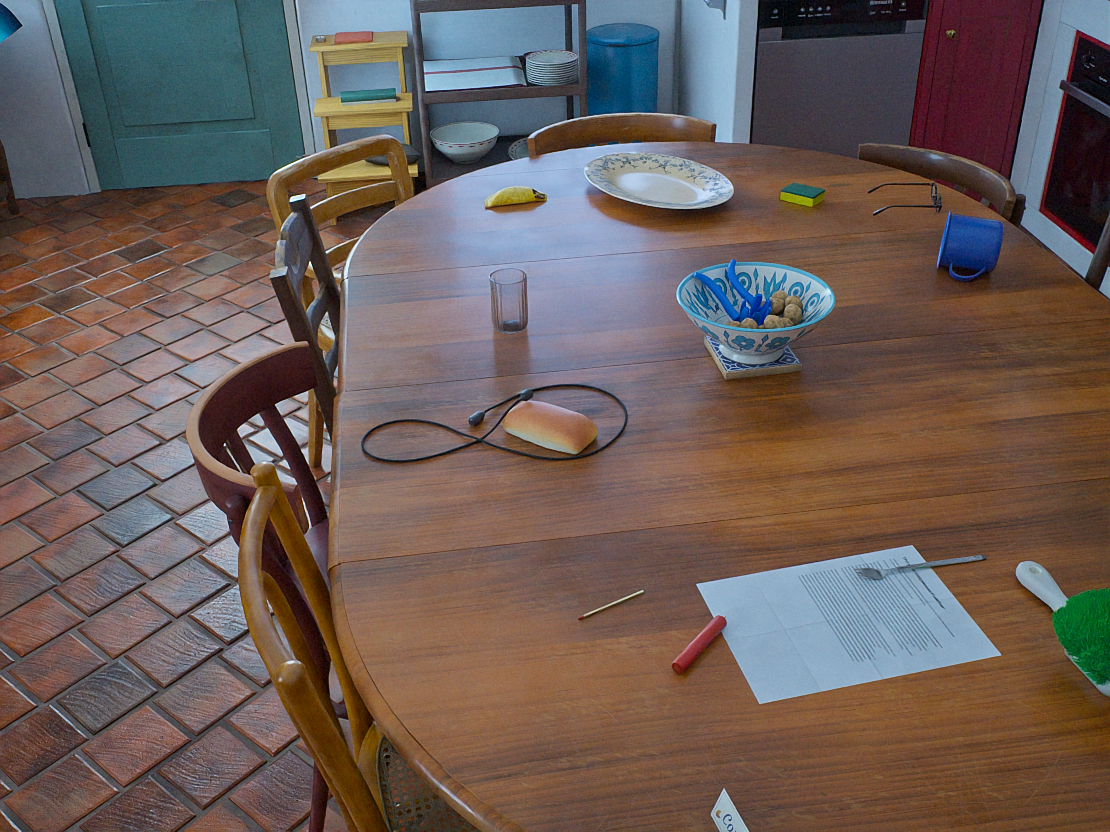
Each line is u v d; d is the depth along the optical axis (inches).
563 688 51.10
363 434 69.46
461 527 61.33
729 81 160.33
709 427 68.97
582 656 52.78
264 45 181.55
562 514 62.04
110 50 179.66
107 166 188.89
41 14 175.54
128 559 107.81
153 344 144.33
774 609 55.08
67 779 85.72
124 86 182.74
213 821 82.04
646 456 66.54
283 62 183.23
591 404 71.63
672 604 55.62
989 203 101.78
